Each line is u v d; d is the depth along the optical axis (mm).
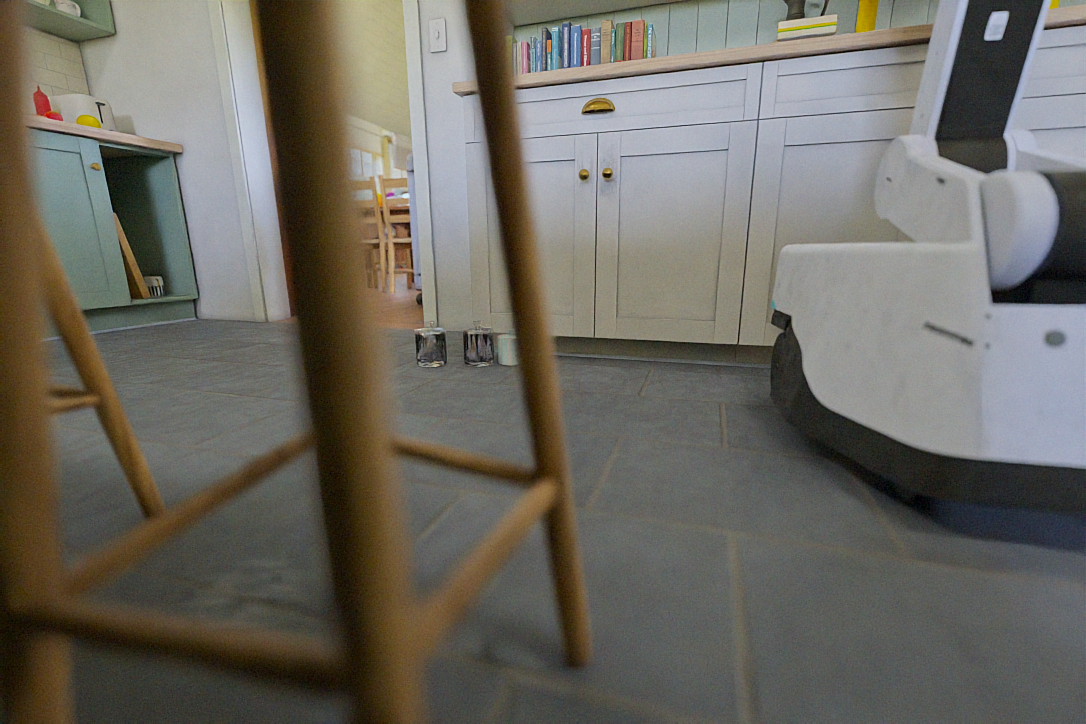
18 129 219
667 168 1463
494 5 291
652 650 471
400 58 7310
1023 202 602
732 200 1422
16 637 253
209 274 2697
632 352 1683
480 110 311
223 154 2480
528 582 568
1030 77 1171
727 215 1435
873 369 730
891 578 569
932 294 660
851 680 436
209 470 864
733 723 398
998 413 609
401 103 8274
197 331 2358
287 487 800
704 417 1111
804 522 686
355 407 167
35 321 237
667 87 1410
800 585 559
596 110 1477
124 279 2363
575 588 423
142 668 455
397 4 6395
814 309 892
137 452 679
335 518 170
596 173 1522
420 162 2145
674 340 1566
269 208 2600
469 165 1641
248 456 922
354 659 176
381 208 4532
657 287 1552
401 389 1353
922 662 454
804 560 603
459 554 621
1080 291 629
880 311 736
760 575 576
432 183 2168
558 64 1705
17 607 251
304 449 431
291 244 159
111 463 896
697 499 751
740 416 1115
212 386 1399
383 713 180
